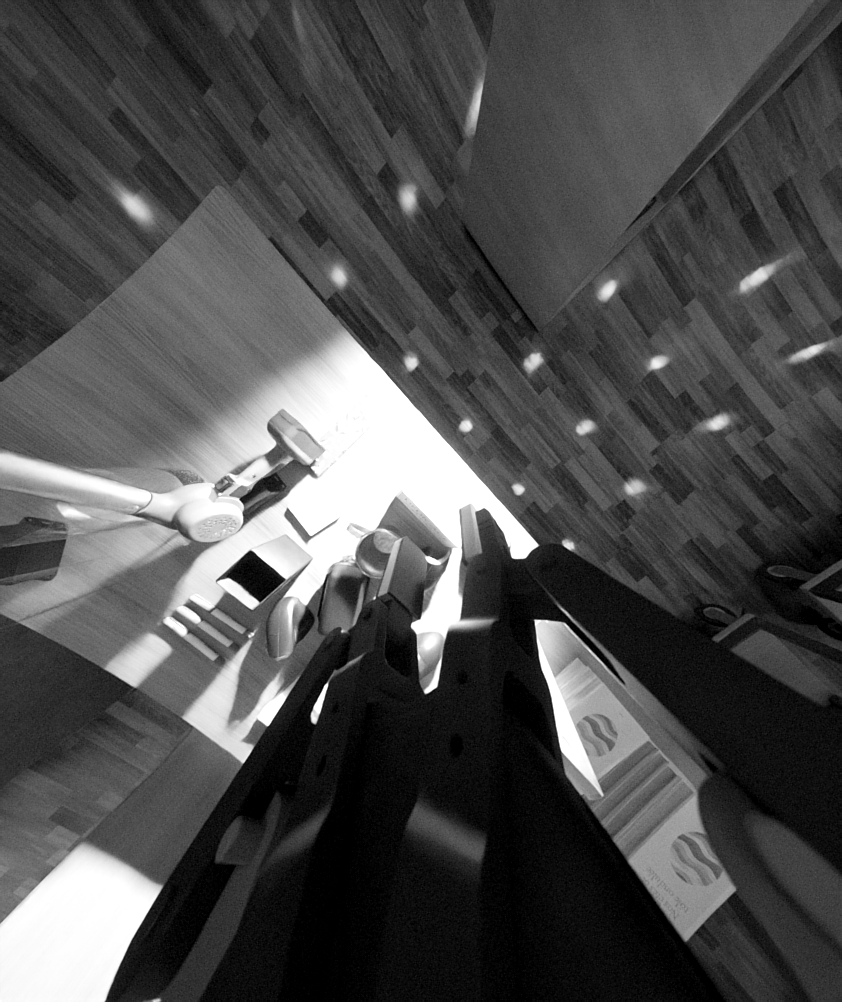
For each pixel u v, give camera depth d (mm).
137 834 718
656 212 1120
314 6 1024
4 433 440
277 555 418
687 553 1374
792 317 1257
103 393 439
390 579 99
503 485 1266
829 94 1166
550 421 1242
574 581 52
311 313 442
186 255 424
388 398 466
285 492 475
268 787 67
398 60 1050
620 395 1249
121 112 1024
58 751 1278
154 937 56
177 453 456
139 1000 54
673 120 588
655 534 1350
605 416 1257
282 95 1039
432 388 1186
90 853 677
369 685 64
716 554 1383
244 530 479
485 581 66
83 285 1068
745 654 1241
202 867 59
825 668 1489
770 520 1376
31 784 1287
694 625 1426
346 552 496
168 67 1019
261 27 1021
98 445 448
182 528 345
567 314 1187
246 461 464
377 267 1113
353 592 431
